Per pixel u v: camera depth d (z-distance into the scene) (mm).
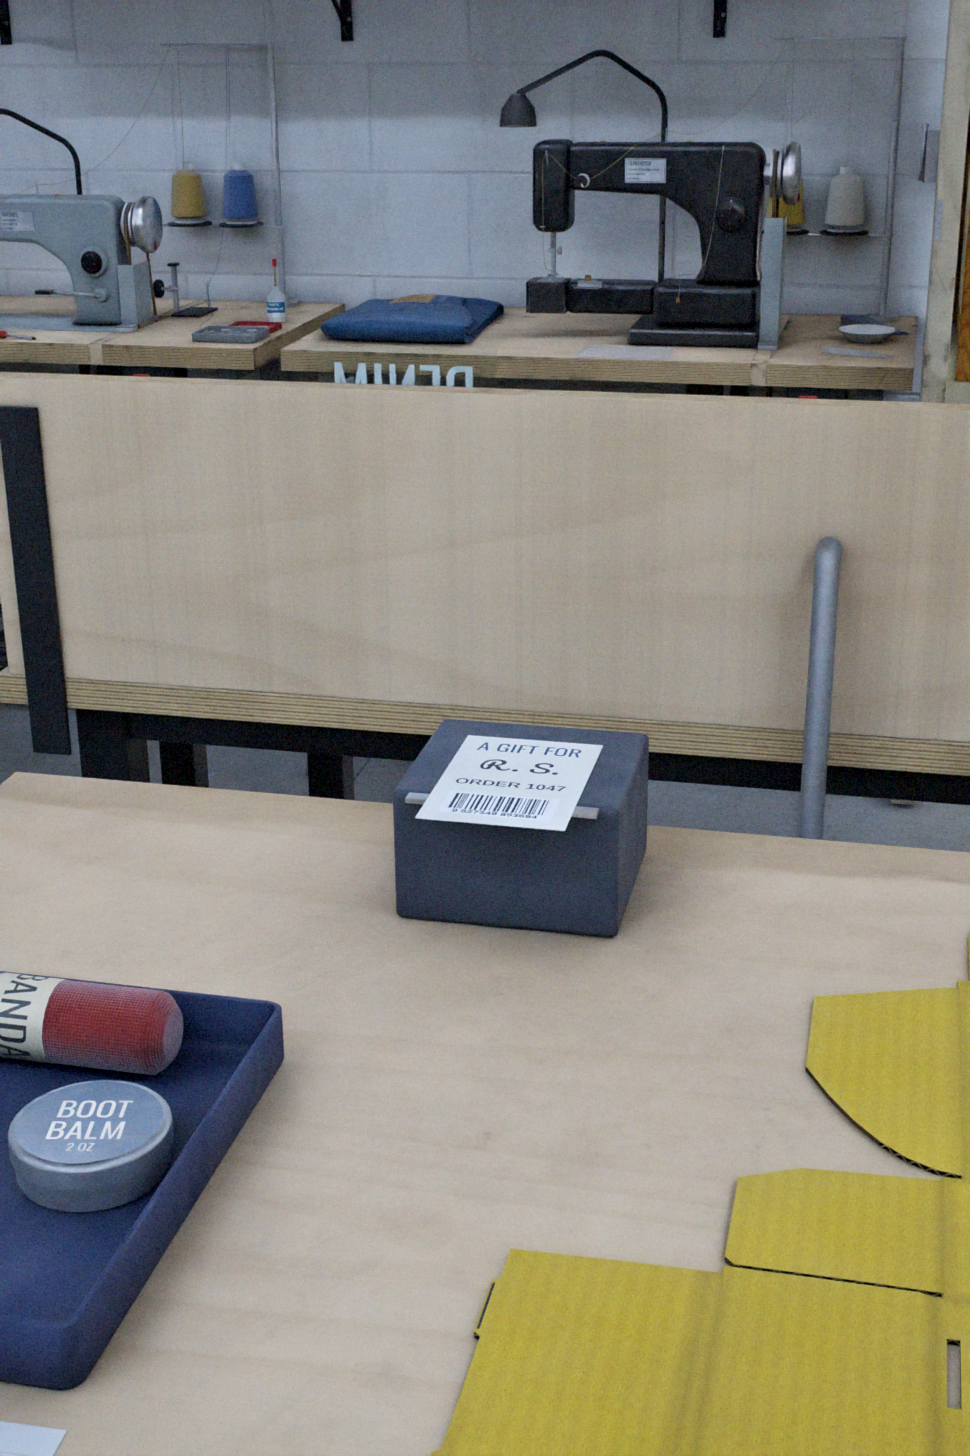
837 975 920
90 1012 821
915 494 1157
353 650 1285
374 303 3539
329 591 1274
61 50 3701
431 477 1227
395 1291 697
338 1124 802
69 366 3941
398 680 1286
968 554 1163
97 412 1266
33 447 1282
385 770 3410
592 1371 650
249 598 1290
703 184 3154
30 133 3777
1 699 1366
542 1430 624
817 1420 626
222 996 847
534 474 1210
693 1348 661
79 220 3434
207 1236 730
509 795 945
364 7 3535
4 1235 727
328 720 1309
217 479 1263
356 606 1273
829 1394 638
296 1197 753
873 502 1165
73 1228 731
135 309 3438
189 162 3678
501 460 1212
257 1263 713
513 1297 688
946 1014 877
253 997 906
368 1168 771
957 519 1157
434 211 3643
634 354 3147
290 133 3654
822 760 1187
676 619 1223
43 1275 704
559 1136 791
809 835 1199
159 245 3477
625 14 3431
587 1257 710
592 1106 813
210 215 3751
